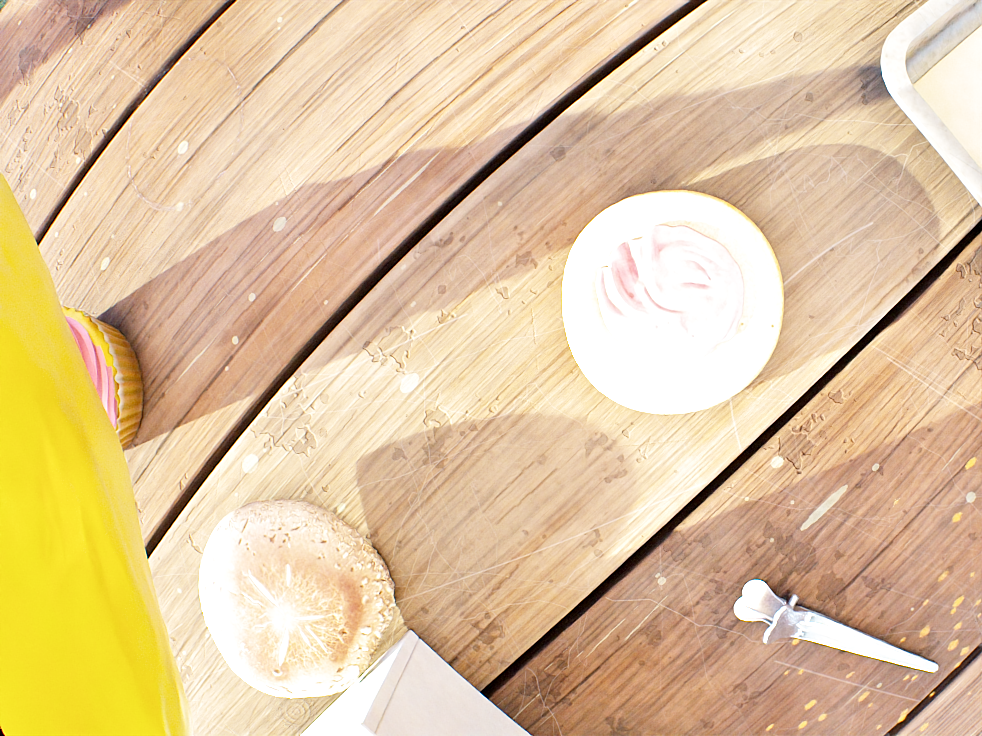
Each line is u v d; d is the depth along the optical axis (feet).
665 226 0.789
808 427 0.895
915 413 0.925
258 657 0.658
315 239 0.756
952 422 0.937
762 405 0.882
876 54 0.893
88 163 0.670
